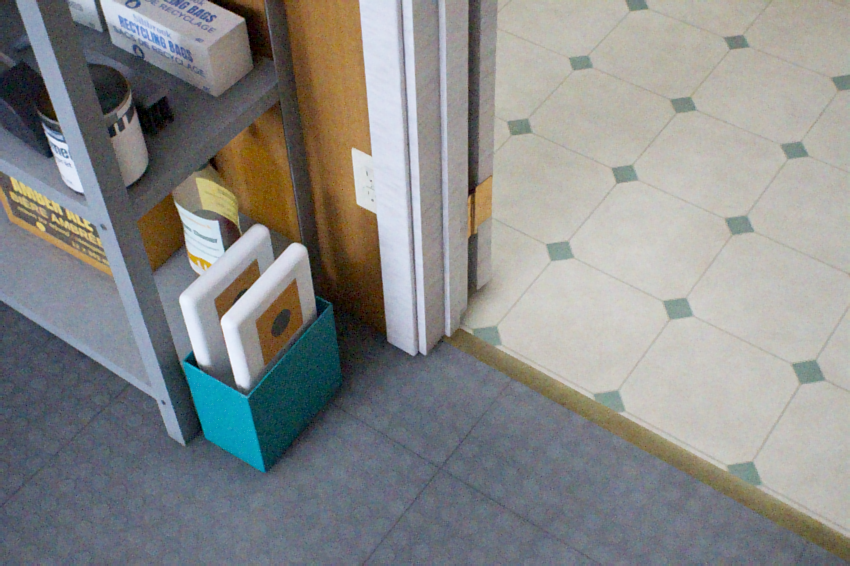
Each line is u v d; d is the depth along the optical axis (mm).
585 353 1919
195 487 1777
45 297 1867
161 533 1729
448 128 1597
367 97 1544
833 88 2318
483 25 1578
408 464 1793
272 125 1742
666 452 1793
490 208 1867
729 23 2456
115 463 1807
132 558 1704
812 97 2303
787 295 1987
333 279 1936
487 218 1877
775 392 1862
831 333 1934
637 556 1687
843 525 1711
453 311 1907
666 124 2265
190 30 1545
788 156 2200
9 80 1492
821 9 2477
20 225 1962
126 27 1612
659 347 1923
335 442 1821
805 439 1805
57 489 1781
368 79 1516
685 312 1969
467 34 1547
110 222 1439
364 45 1476
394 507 1746
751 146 2220
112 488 1779
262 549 1708
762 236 2074
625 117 2280
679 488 1755
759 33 2433
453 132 1615
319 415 1854
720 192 2145
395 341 1926
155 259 1884
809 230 2080
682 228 2091
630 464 1784
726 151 2213
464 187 1755
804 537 1700
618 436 1816
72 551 1714
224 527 1732
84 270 1902
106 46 1663
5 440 1839
